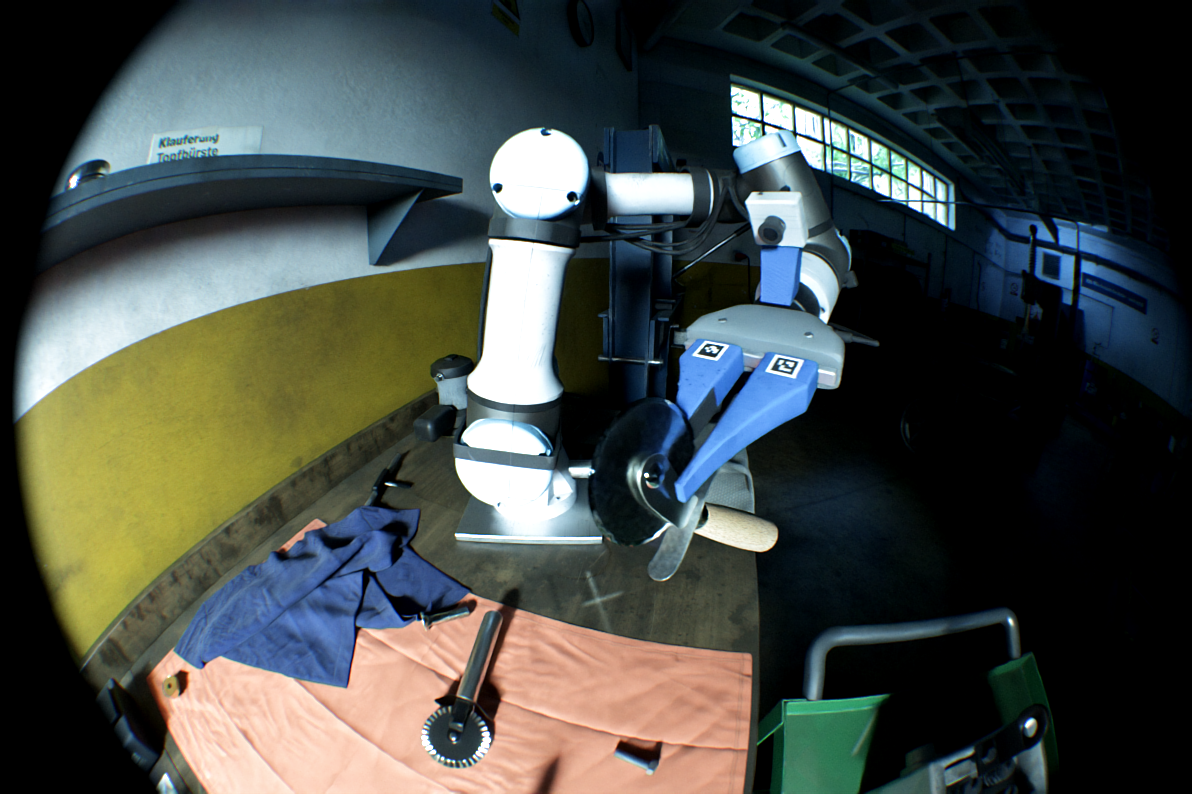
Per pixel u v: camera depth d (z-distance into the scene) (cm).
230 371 33.8
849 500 181.0
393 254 64.3
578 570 40.4
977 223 374.7
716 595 36.3
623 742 21.1
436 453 64.5
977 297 425.7
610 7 149.7
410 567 38.0
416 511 48.3
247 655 19.3
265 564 32.3
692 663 28.4
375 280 61.1
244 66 16.5
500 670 27.3
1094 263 182.5
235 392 35.0
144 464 18.9
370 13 31.7
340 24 27.7
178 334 24.0
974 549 122.1
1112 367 179.8
